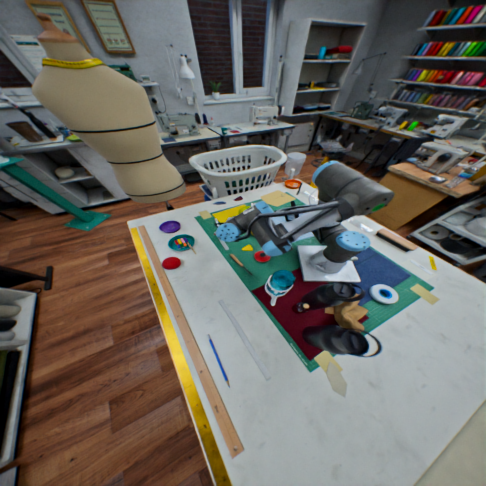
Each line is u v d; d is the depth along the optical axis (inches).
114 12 54.38
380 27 89.62
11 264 64.94
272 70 88.97
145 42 62.26
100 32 56.30
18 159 53.85
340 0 75.10
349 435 14.54
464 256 62.17
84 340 48.03
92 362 44.65
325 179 14.12
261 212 15.31
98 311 53.43
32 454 34.39
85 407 38.99
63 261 66.04
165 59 67.76
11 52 54.94
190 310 21.50
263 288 23.42
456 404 15.89
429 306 22.07
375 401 15.98
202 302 22.20
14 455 33.98
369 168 111.59
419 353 18.58
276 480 12.98
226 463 13.50
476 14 64.10
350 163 125.27
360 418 15.23
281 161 40.33
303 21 69.53
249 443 14.20
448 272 25.55
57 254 68.30
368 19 85.32
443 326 20.45
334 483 12.91
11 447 33.26
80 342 47.70
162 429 36.80
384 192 11.17
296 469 13.33
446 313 21.49
